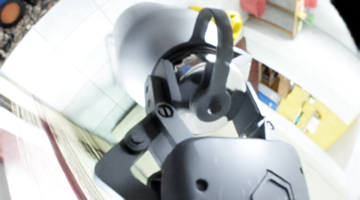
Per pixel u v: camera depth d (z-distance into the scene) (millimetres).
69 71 1244
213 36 176
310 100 3022
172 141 98
